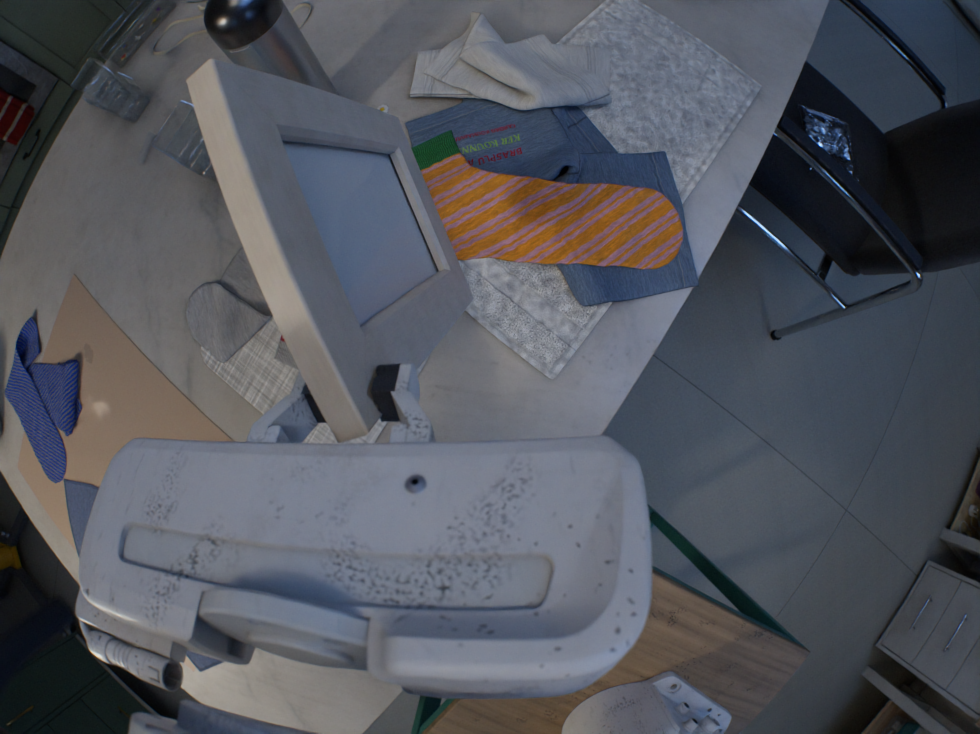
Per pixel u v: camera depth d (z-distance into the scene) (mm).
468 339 450
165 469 134
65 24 816
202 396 454
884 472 1190
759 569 1196
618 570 101
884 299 656
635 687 404
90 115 460
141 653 95
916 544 1184
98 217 458
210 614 92
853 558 1190
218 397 454
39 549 1235
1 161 906
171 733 58
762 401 1199
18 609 1240
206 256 455
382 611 101
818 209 737
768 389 1199
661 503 1202
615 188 424
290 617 89
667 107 444
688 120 444
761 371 1199
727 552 1198
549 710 414
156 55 459
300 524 120
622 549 105
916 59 510
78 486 455
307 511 123
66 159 460
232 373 451
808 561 1193
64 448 456
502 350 450
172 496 126
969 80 1179
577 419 448
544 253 434
